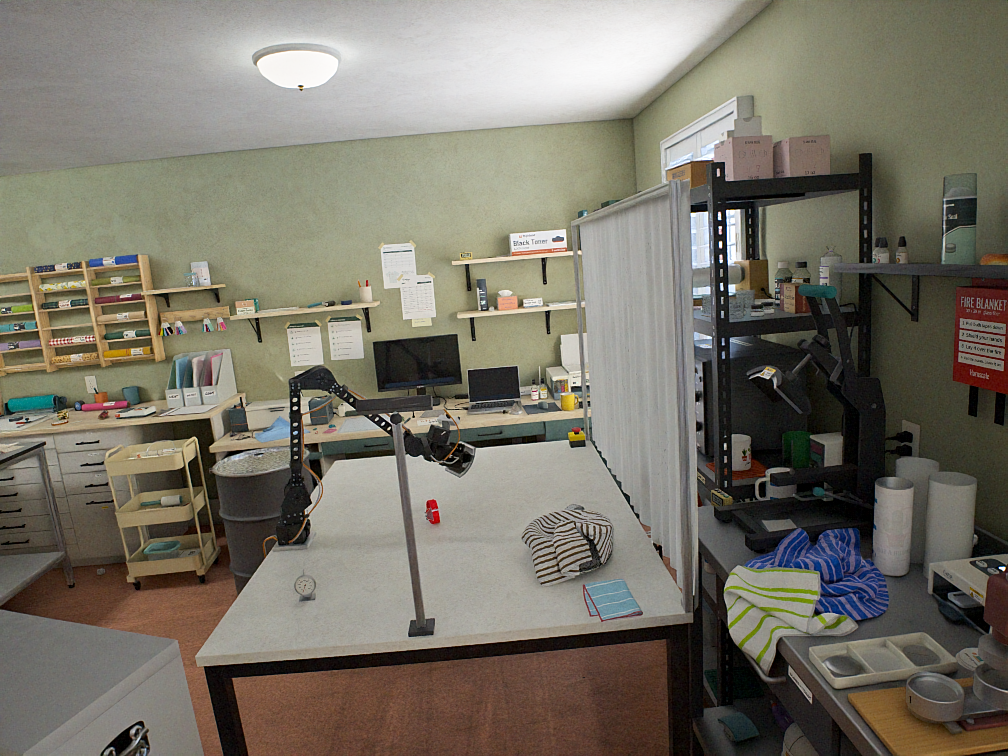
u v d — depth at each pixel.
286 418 3.887
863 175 1.752
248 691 2.603
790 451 2.075
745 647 1.313
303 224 4.164
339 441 3.653
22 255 4.089
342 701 2.503
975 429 1.491
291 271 4.213
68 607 3.412
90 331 4.205
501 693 2.479
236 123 3.353
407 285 4.271
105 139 3.374
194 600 3.404
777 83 2.263
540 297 4.338
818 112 2.025
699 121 2.874
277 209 4.137
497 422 3.685
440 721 2.349
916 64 1.557
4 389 4.238
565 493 2.398
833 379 1.576
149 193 4.070
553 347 4.405
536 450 2.958
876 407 1.595
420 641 1.537
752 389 2.095
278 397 4.358
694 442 1.510
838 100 1.909
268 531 3.126
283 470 3.130
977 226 1.424
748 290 2.341
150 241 4.125
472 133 4.122
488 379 4.072
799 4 2.056
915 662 1.088
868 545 1.543
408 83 2.927
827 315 1.820
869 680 1.058
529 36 2.429
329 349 4.320
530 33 2.396
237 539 3.148
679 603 1.591
